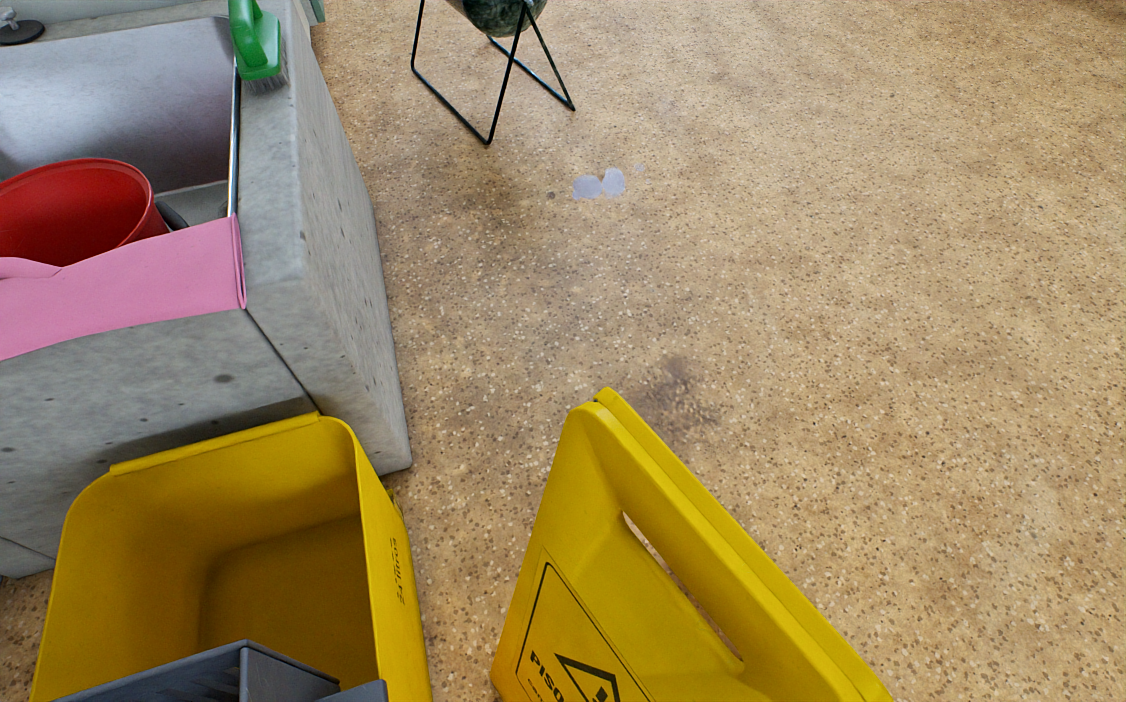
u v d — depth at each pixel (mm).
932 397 1029
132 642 695
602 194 1320
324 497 848
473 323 1132
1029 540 894
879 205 1289
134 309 581
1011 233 1239
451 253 1231
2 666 824
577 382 1058
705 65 1590
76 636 624
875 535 902
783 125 1445
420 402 1040
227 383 701
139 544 747
